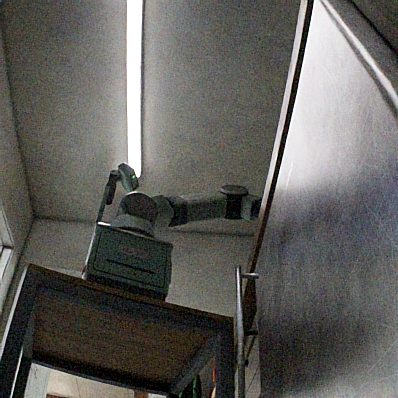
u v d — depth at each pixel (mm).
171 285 2818
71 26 2198
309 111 529
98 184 2927
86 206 3064
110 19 2176
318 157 482
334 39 431
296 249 549
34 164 2830
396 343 252
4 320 2473
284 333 562
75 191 2975
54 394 8169
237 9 2126
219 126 2604
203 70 2368
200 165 2798
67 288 848
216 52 2294
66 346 1051
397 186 280
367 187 336
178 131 2636
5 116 2437
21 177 2817
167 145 2706
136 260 1062
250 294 964
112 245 1067
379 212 309
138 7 2061
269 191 767
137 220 1196
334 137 428
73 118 2590
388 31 374
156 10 2143
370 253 318
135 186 1544
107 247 1057
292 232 578
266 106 2502
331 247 415
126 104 2522
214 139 2666
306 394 426
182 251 3040
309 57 534
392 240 282
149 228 1203
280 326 590
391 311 268
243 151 2716
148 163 2800
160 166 2813
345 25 408
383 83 315
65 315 949
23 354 1051
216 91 2451
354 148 370
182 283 2837
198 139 2670
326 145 454
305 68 554
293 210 583
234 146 2694
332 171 430
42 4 2105
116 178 1543
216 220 3109
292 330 524
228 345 888
